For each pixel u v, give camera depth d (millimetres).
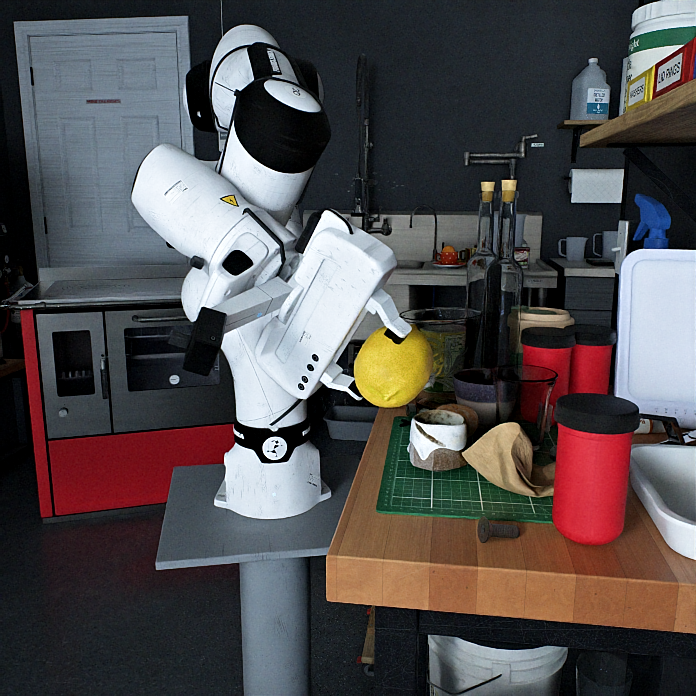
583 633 612
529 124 3419
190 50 3580
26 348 2402
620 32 3274
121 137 3732
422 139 3508
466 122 3460
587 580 561
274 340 698
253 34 928
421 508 675
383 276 608
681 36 879
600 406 589
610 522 591
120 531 2505
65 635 1911
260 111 665
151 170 670
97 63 3664
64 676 1748
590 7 3269
